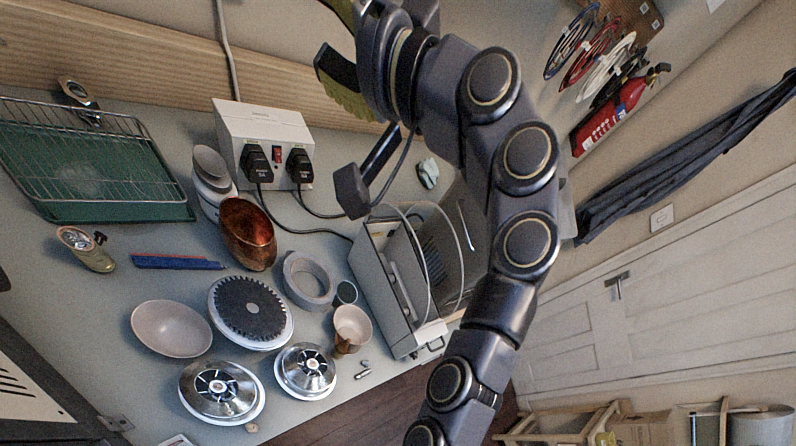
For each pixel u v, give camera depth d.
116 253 0.390
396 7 0.162
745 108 0.883
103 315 0.385
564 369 2.042
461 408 0.178
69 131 0.335
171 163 0.422
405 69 0.168
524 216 0.159
